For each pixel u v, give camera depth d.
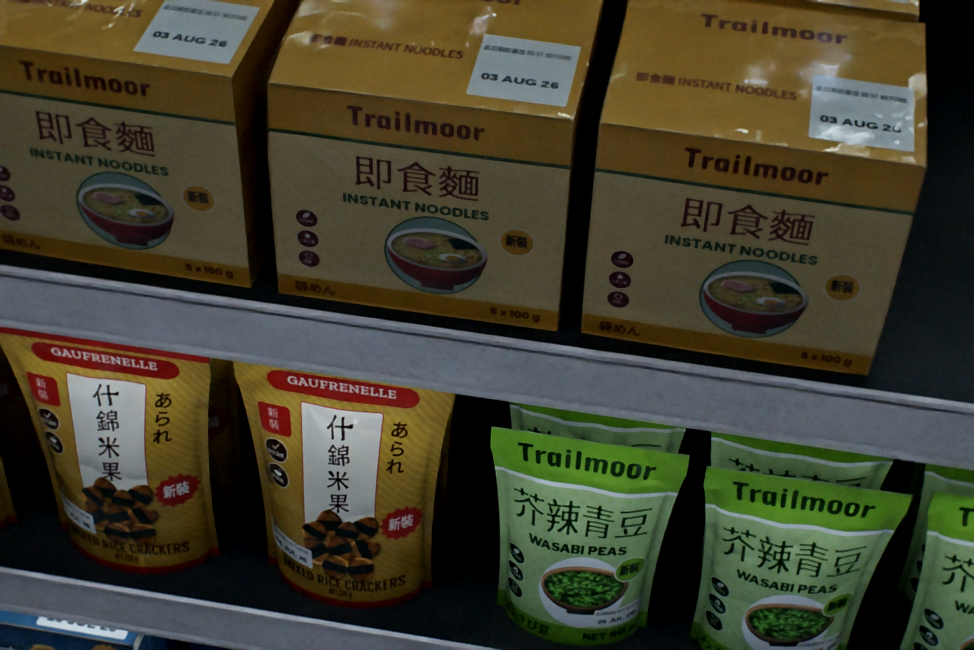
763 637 0.984
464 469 1.132
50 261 0.872
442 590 1.054
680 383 0.831
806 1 0.832
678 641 1.029
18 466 1.119
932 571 0.948
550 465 0.945
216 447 1.069
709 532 0.958
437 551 1.077
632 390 0.841
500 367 0.847
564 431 0.989
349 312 0.849
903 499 0.908
